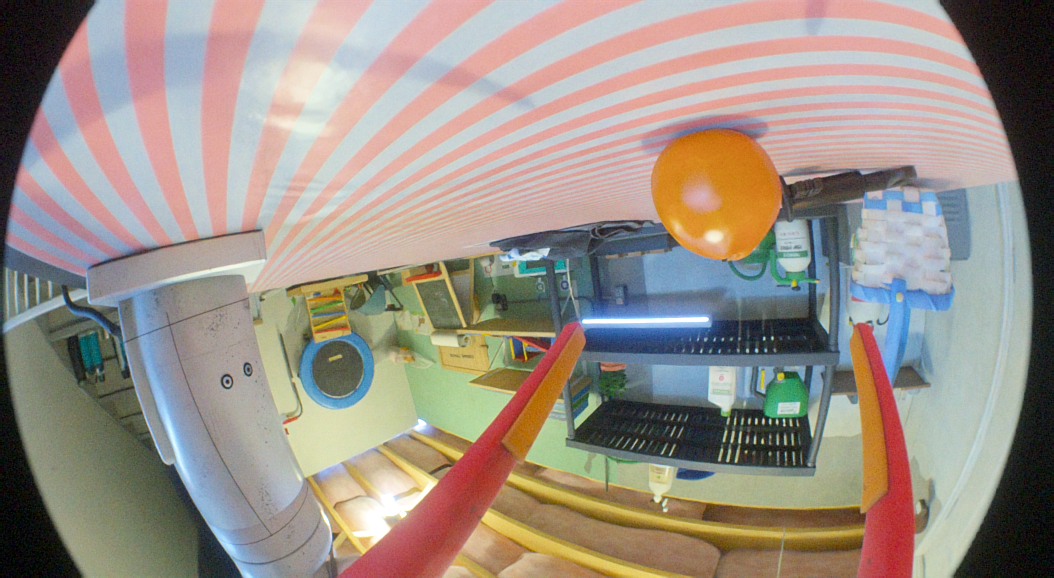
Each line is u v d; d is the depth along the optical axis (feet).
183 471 0.303
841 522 2.747
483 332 5.869
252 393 0.451
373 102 0.192
